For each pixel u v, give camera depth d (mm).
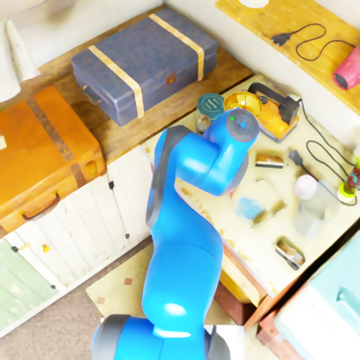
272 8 1056
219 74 1552
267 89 1288
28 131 1248
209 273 586
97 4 1577
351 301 1055
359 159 1069
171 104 1479
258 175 1294
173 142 776
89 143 1215
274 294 1098
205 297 566
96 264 1954
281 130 1307
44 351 1822
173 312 542
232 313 1871
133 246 2087
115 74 1360
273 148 1346
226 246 1205
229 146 773
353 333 1012
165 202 670
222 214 1229
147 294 564
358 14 982
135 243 2075
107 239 1833
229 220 1218
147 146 1362
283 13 1044
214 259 608
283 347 1533
